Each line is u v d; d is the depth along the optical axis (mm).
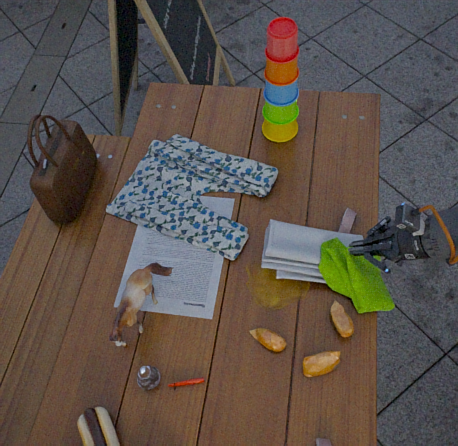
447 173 2222
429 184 2201
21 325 1508
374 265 1064
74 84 2732
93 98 2664
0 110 2675
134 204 1308
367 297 1114
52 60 2847
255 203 1304
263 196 1299
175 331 1144
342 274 1128
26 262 1619
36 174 1535
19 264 1618
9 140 2559
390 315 1912
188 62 1995
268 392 1056
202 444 1016
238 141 1419
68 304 1529
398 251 1017
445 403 1739
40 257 1625
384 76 2559
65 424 1061
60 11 3072
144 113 1508
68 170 1589
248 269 1208
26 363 1446
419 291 1952
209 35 2306
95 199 1726
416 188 2196
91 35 2933
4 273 1606
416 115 2408
